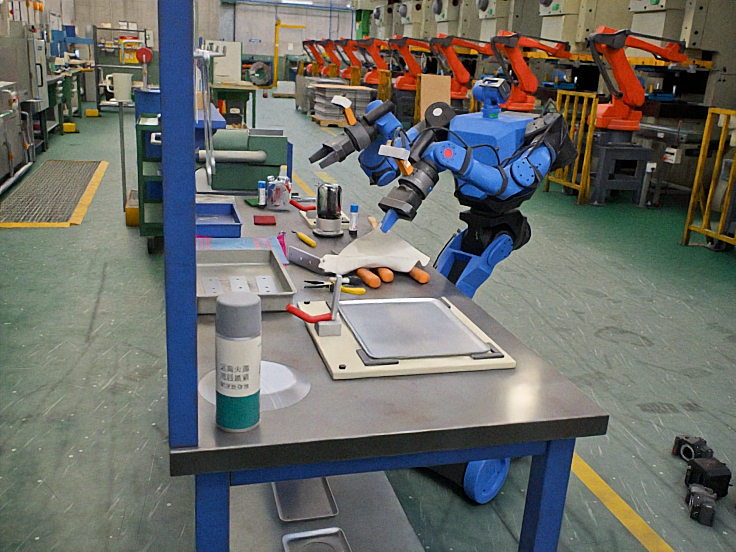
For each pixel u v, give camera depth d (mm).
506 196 1967
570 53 9945
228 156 2804
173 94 834
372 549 1771
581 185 7533
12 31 7702
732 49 8701
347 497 1973
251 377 1007
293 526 1838
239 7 29322
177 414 961
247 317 976
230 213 2334
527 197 2408
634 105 7667
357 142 2139
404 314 1497
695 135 7218
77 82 12572
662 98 9096
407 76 14184
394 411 1116
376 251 1882
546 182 8228
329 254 1969
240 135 2887
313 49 22834
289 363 1264
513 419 1115
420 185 1810
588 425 1148
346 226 2274
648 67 9047
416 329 1418
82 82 16211
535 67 13192
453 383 1226
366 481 2053
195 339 935
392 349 1313
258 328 998
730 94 8892
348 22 30674
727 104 8925
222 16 29217
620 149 7509
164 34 811
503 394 1197
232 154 2808
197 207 2300
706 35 8546
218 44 12701
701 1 8393
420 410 1124
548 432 1130
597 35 7145
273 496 1957
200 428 1030
